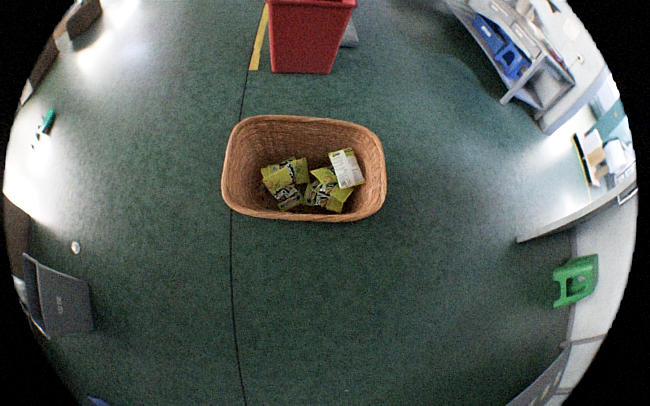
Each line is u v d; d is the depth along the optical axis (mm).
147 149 1116
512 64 1383
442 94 1502
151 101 1212
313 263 1060
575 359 669
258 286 1000
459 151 1358
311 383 884
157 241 988
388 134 1313
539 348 998
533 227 1289
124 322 822
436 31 1852
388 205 1184
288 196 1058
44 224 821
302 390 867
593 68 573
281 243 1070
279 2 840
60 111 1099
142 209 1020
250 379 855
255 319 953
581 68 781
